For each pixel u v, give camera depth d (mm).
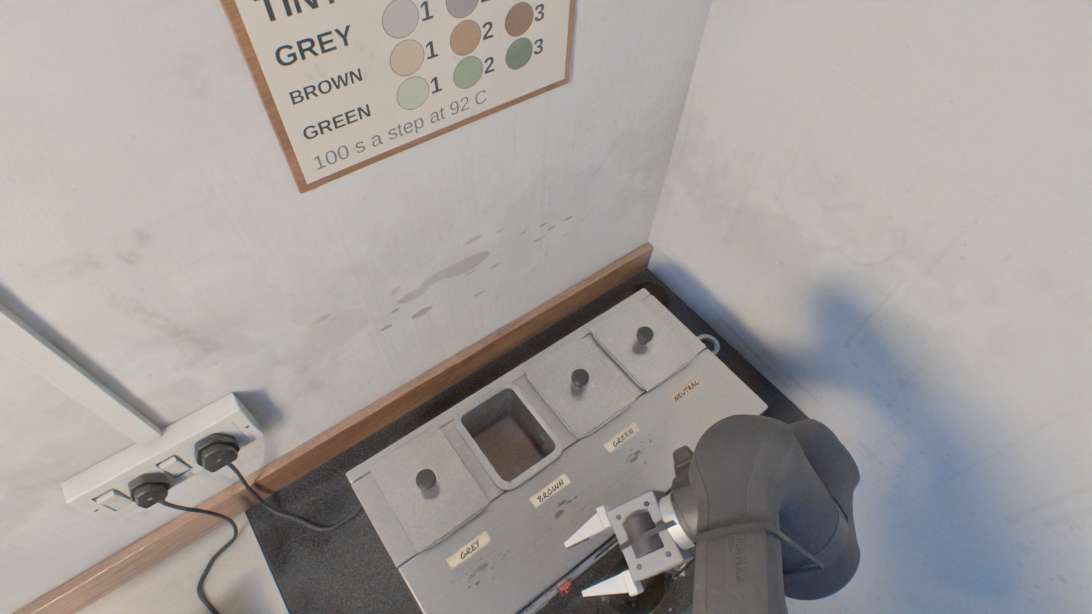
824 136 750
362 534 899
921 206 688
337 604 839
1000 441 749
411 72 570
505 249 898
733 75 822
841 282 841
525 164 787
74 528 727
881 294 794
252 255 610
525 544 723
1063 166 552
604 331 909
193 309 610
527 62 654
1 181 423
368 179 637
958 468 824
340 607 836
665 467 788
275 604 836
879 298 799
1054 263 599
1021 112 560
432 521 728
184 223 537
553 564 710
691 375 876
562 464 787
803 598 494
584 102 773
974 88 583
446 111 631
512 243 899
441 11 544
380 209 679
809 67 721
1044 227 591
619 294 1198
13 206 439
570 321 1154
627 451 801
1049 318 628
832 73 700
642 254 1180
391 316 836
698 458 506
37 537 697
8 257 461
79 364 569
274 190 573
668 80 856
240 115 500
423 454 781
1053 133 547
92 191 467
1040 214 588
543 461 782
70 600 791
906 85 636
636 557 622
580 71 727
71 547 748
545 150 793
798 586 488
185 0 417
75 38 392
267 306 673
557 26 645
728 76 831
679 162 1005
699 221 1037
